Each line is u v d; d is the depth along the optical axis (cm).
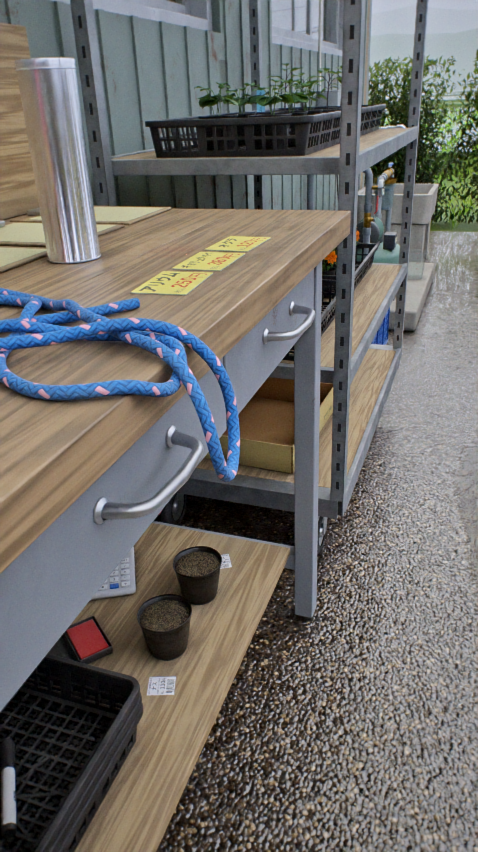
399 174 547.6
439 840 99.5
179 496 171.8
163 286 68.1
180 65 173.1
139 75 152.8
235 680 128.4
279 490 153.3
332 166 120.4
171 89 169.9
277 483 156.1
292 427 181.4
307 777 109.5
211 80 191.1
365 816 103.2
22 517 34.2
